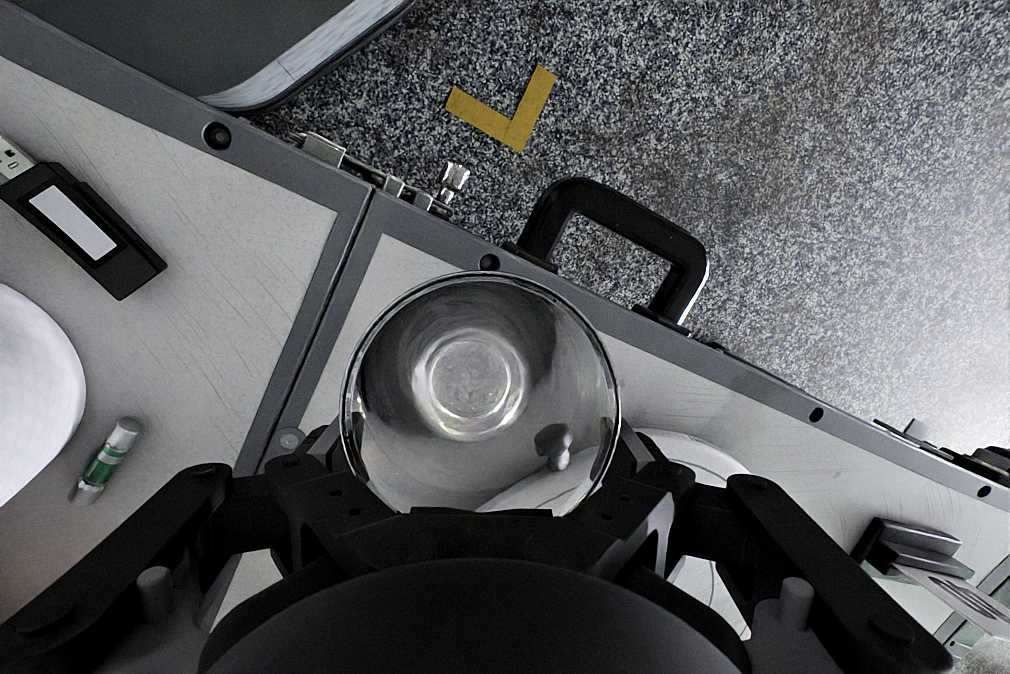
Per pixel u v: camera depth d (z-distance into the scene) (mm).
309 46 625
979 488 497
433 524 109
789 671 84
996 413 1488
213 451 313
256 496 126
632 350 357
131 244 256
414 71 857
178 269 274
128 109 246
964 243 1252
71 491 291
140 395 292
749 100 1006
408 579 52
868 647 80
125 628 87
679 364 370
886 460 456
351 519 99
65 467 296
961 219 1225
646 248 367
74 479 299
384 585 52
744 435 408
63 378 261
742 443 410
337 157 288
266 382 306
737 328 1185
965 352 1380
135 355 284
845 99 1052
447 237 300
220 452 314
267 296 289
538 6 866
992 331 1373
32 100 238
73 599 84
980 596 466
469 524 109
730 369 382
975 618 420
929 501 489
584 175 981
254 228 276
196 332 287
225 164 263
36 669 75
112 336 278
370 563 82
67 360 267
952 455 553
